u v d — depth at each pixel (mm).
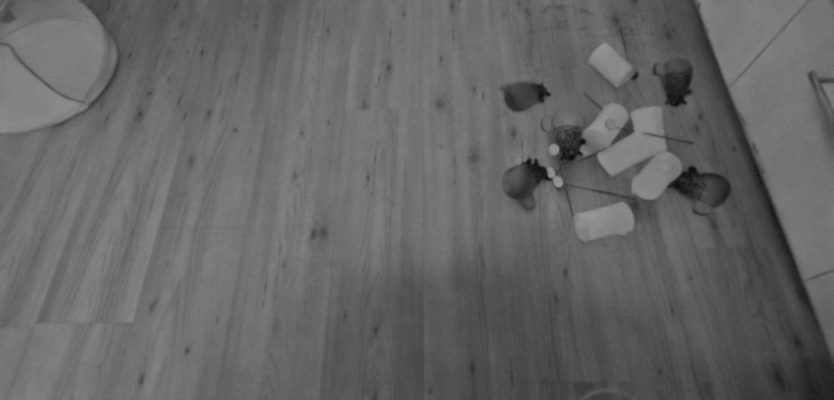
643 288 914
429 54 1200
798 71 844
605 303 901
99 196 1019
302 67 1184
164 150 1073
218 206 1005
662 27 1236
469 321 888
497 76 1164
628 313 892
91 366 857
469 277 928
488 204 1001
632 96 1132
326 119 1109
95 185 1032
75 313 902
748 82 974
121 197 1017
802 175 836
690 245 954
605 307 898
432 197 1010
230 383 841
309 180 1033
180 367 854
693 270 930
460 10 1273
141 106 1132
